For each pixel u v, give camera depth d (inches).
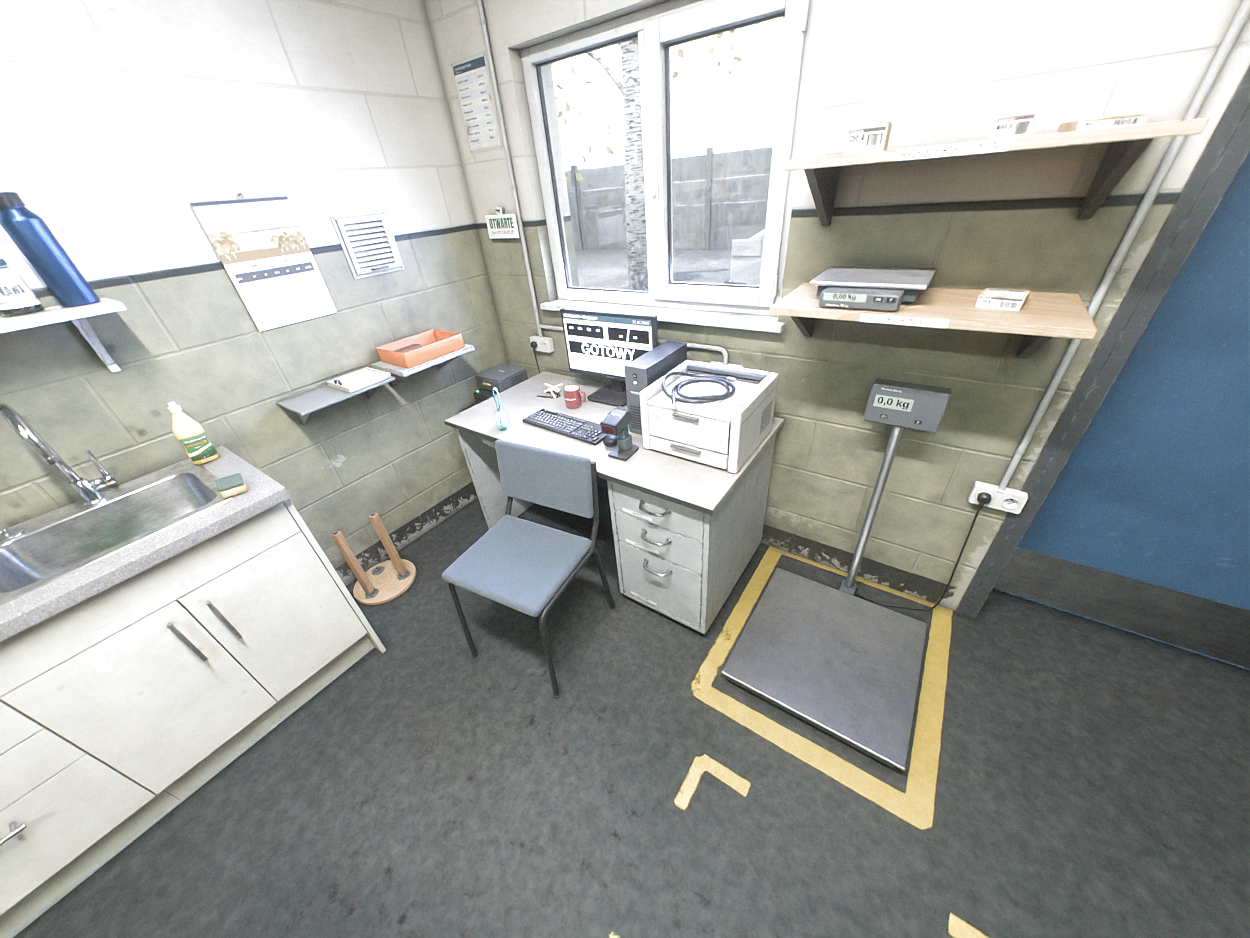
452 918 46.51
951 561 68.85
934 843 48.46
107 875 51.98
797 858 48.33
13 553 49.53
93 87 48.79
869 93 47.95
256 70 58.79
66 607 41.95
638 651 71.11
